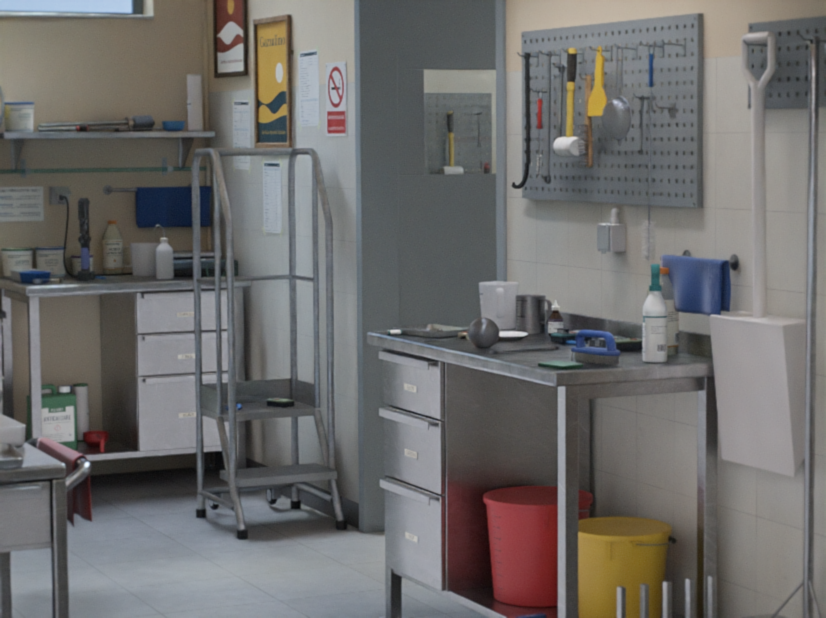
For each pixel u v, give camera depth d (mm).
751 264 5198
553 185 6098
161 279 8461
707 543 5327
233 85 8695
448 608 6354
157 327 8394
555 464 5914
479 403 5792
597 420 5959
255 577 6822
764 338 5008
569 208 6056
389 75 7468
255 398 7982
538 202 6232
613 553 5320
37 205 8715
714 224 5346
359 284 7507
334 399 7685
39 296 8698
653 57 5549
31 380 8205
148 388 8398
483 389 5794
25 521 3976
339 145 7653
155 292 8378
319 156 7840
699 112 5364
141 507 8129
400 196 7572
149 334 8383
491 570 5851
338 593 6574
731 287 5286
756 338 5040
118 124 8844
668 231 5555
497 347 5654
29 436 8399
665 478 5627
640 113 5564
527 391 5855
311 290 7978
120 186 8870
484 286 6168
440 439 5750
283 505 8149
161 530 7650
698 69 5353
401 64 7531
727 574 5364
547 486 5834
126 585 6715
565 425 5115
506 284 6150
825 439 4943
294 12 8012
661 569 5383
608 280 5864
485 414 5803
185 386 8467
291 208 7958
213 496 7750
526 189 6257
